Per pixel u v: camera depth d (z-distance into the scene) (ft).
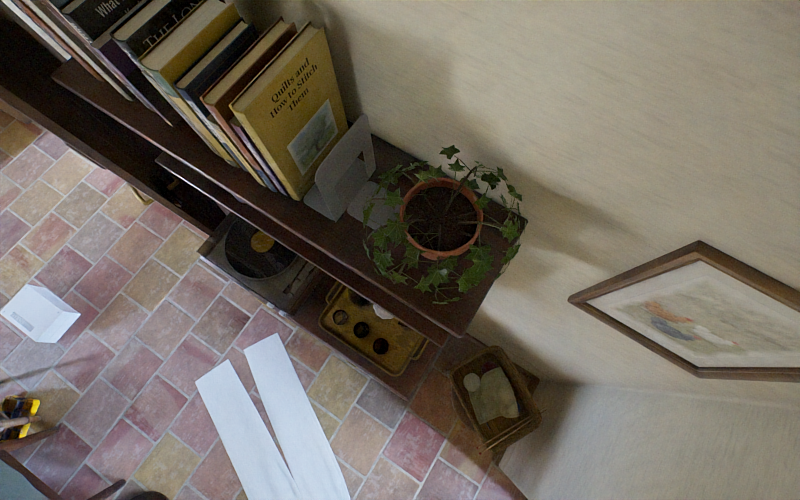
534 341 4.366
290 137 1.717
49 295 7.001
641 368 3.099
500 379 5.064
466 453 6.264
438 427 6.393
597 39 1.054
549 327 3.580
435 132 1.897
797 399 2.098
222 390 6.575
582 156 1.463
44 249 7.439
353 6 1.480
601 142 1.353
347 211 2.088
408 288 1.952
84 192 7.845
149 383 6.626
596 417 4.049
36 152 8.159
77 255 7.397
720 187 1.231
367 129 1.790
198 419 6.438
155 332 6.912
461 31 1.290
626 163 1.369
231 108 1.389
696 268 1.619
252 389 6.597
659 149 1.241
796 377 1.831
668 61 0.997
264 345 6.824
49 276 7.260
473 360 5.349
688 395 2.973
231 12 1.609
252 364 6.707
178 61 1.518
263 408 6.492
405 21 1.394
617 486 3.153
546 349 4.364
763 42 0.851
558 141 1.468
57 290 7.171
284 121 1.617
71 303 7.089
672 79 1.030
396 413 6.464
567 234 2.003
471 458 6.240
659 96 1.091
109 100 2.341
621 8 0.955
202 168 2.184
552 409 5.200
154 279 7.237
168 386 6.610
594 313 2.577
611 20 0.992
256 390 6.587
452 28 1.301
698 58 0.951
